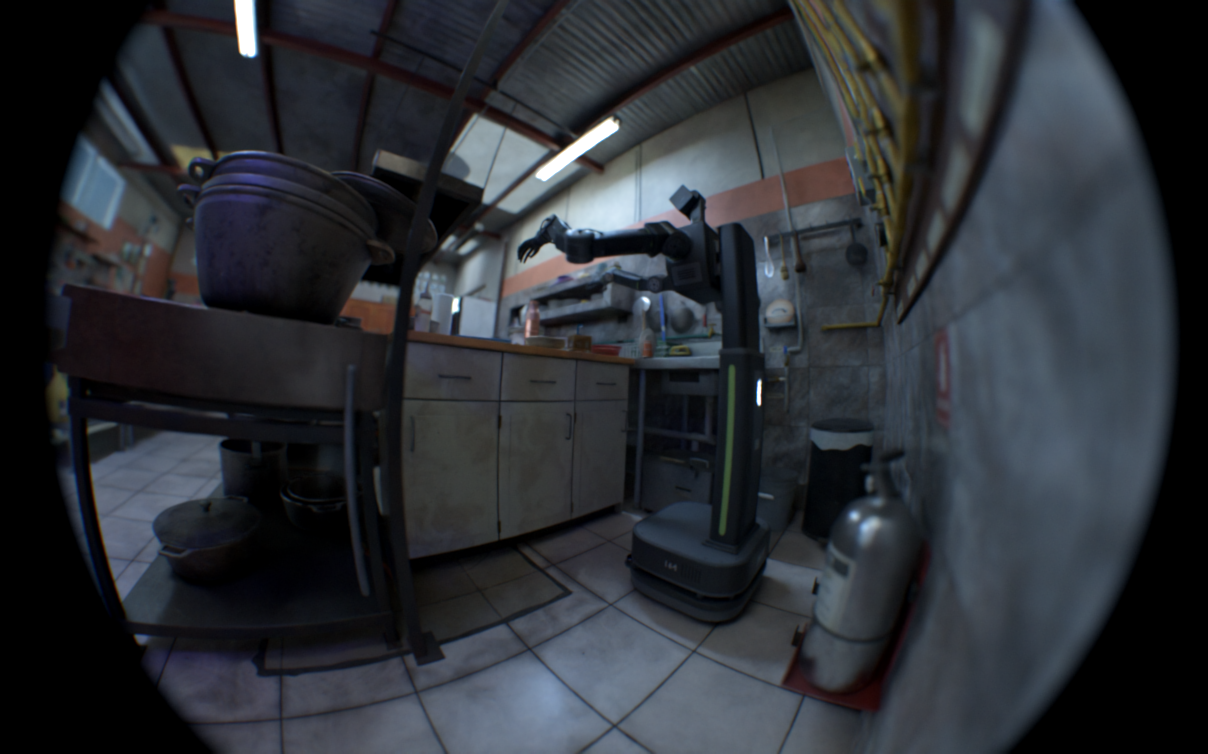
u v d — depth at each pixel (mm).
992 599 98
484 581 896
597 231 898
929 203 317
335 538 744
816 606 411
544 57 1872
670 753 303
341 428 534
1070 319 70
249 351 391
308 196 520
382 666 412
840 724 271
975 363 237
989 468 176
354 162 2603
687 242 1006
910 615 283
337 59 1262
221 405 352
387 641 495
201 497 632
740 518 819
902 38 138
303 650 338
